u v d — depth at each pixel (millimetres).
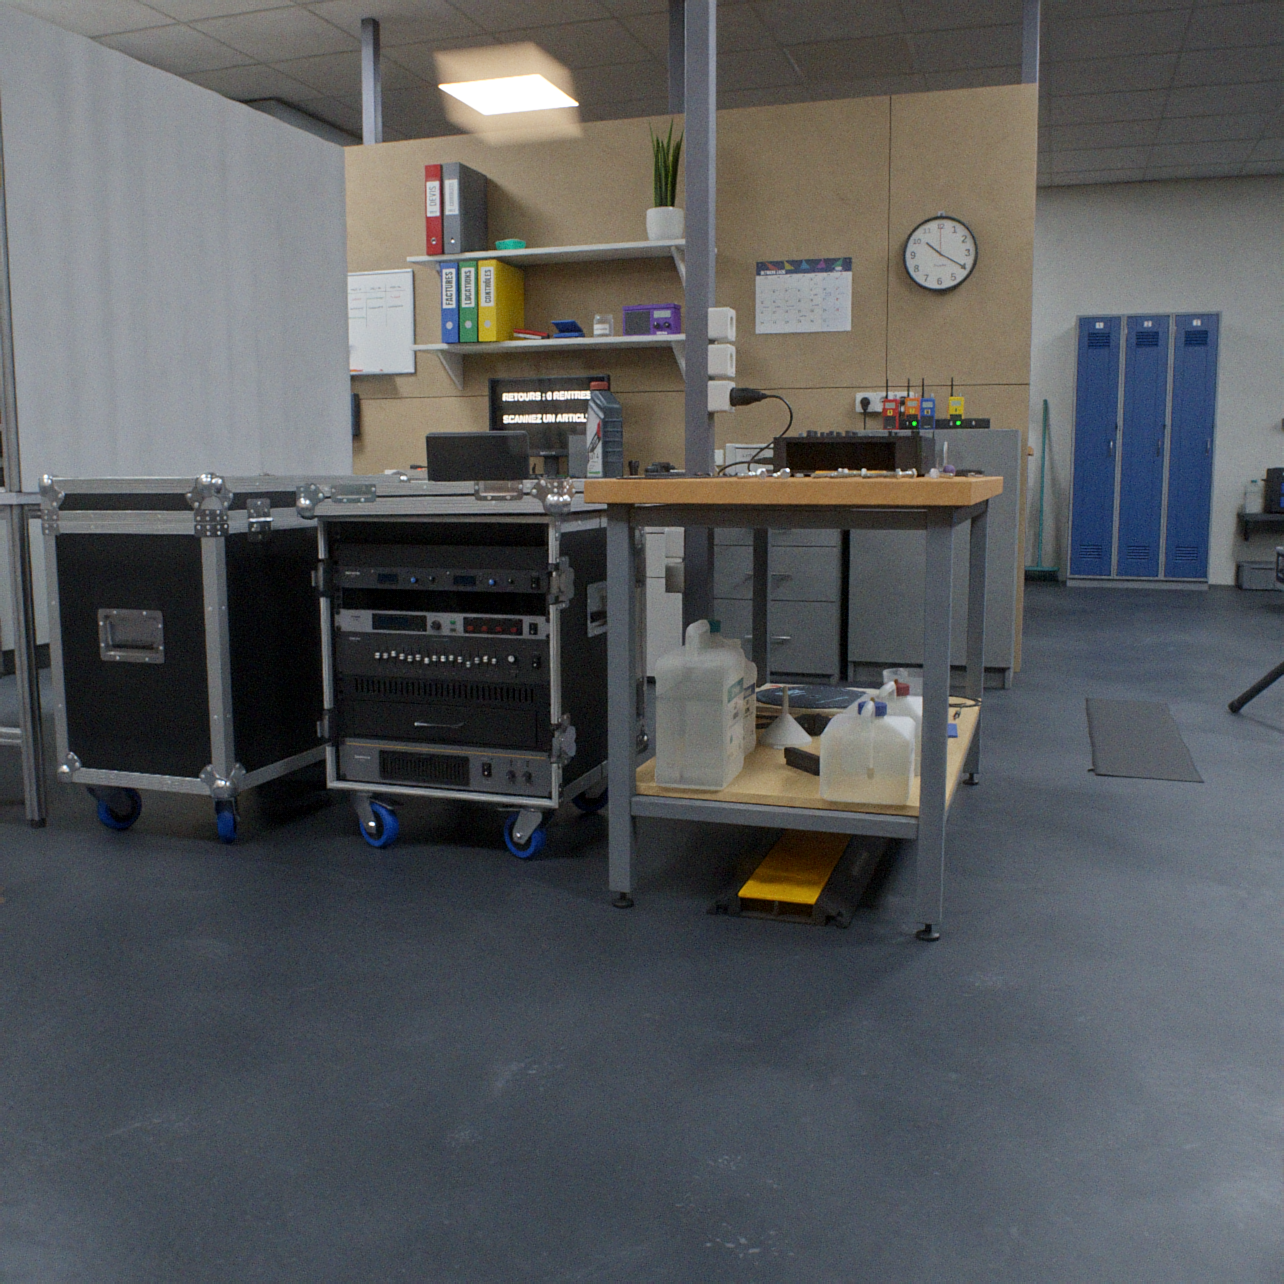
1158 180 8393
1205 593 7964
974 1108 1525
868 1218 1299
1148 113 6819
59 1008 1812
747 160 4928
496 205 5278
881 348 4859
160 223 2995
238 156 3255
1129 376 8166
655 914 2212
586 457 4660
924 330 4800
